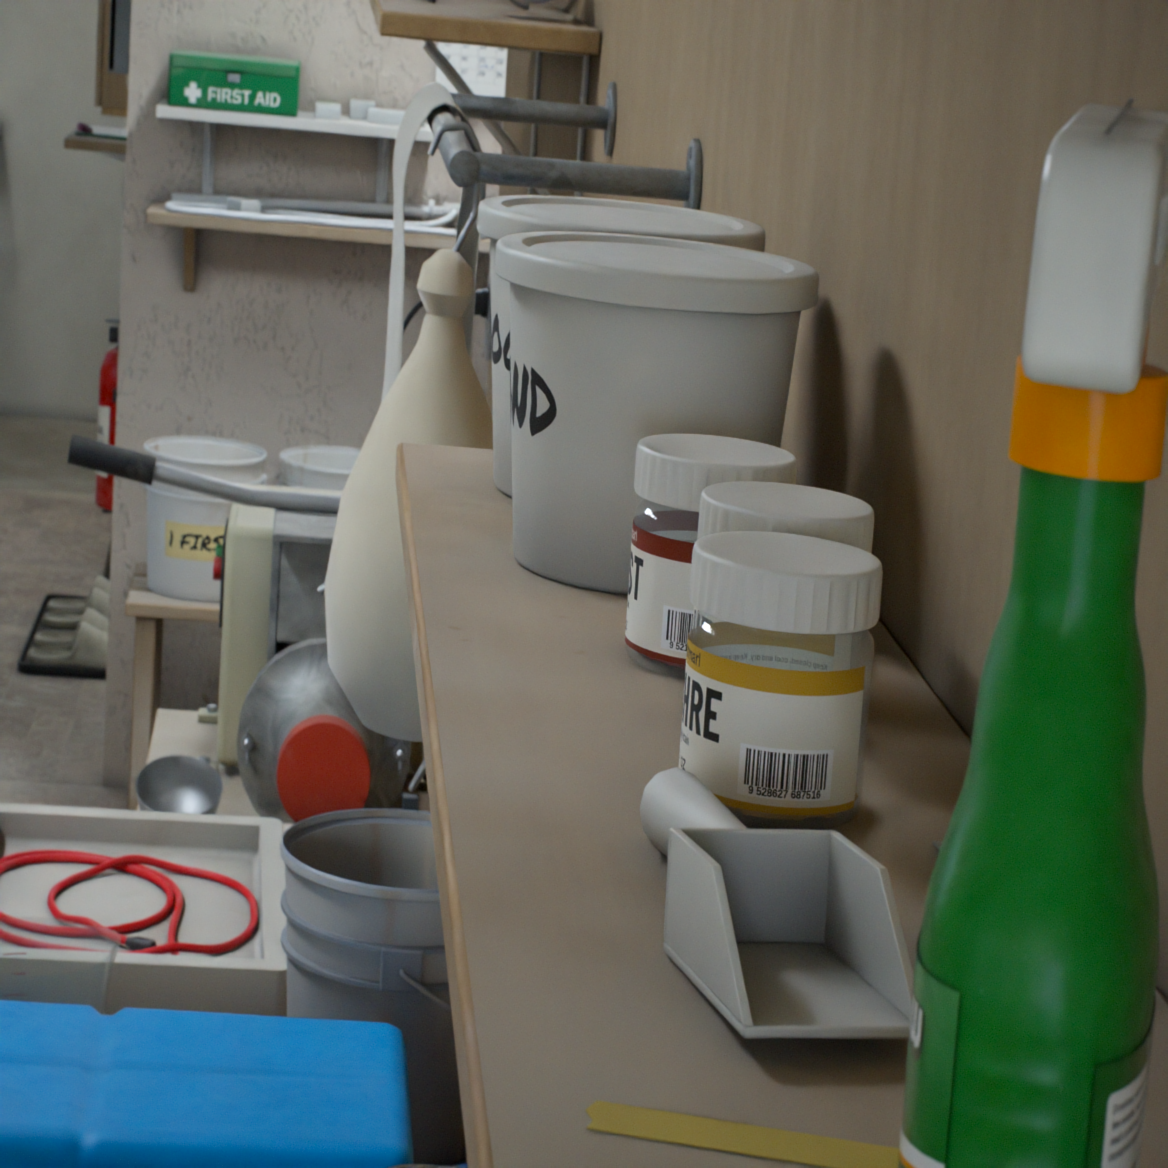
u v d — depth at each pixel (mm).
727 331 1291
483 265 5956
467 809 981
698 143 2031
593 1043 788
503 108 2633
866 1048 804
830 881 868
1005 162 1131
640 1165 714
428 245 5711
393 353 2407
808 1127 746
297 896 2198
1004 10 1146
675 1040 796
